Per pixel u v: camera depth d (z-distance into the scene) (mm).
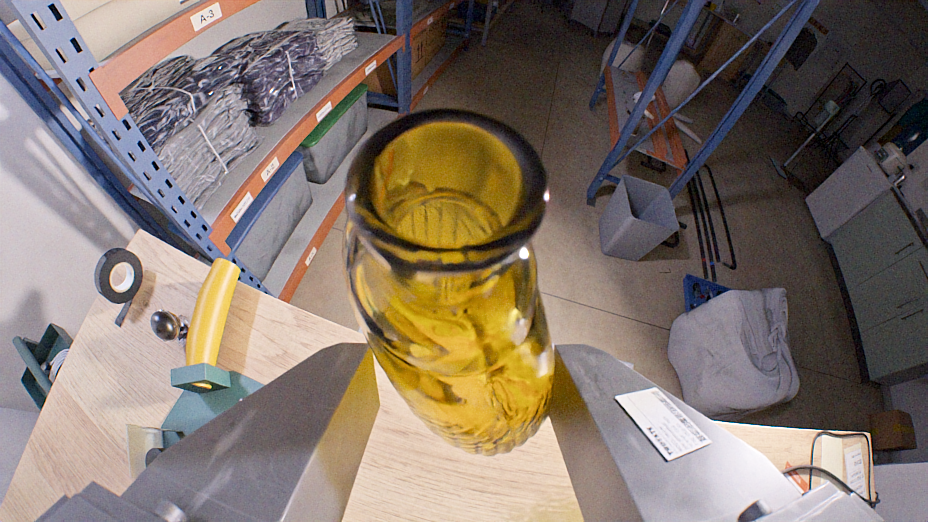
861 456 232
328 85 894
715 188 1767
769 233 1690
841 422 1000
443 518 209
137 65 266
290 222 1045
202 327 217
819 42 2335
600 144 1793
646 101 1015
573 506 222
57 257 407
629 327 1198
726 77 3331
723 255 1490
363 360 84
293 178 969
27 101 230
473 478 230
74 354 192
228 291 251
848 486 205
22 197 286
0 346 250
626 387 71
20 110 232
